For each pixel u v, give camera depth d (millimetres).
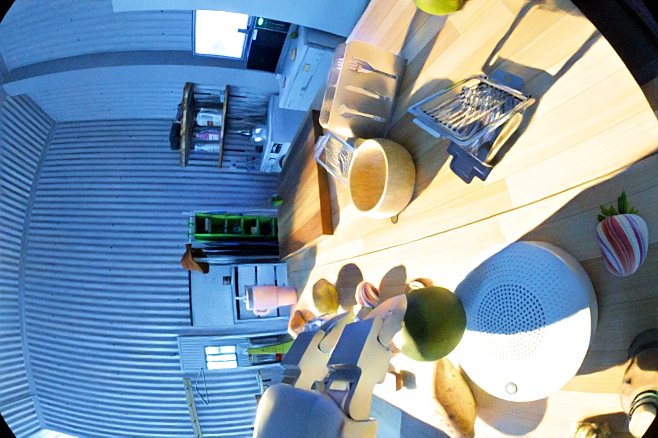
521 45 167
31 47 786
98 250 1809
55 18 734
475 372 182
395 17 357
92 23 984
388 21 378
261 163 2461
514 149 198
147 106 2168
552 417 120
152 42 1435
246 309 1811
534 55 157
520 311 154
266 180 2734
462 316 182
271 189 2715
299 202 777
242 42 1518
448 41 259
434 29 278
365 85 339
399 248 372
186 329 1997
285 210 956
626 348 81
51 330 1321
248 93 2354
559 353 114
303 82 1485
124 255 1912
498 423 172
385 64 330
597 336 109
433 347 170
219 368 1983
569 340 110
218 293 2201
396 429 1536
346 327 150
